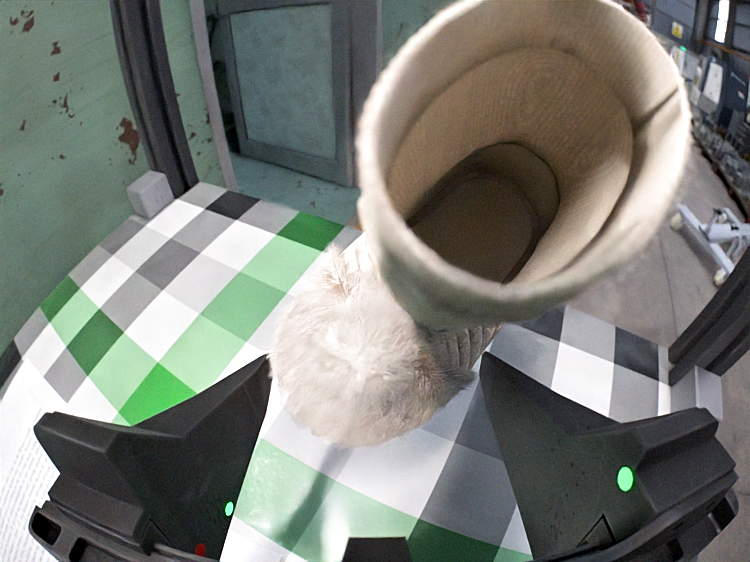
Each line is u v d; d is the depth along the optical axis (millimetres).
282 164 1892
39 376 199
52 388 194
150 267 286
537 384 93
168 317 249
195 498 69
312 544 150
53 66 298
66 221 453
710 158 2829
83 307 252
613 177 53
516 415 92
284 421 200
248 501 164
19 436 158
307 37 1265
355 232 314
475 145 86
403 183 68
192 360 225
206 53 586
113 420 187
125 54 231
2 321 355
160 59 254
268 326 246
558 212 83
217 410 84
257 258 292
